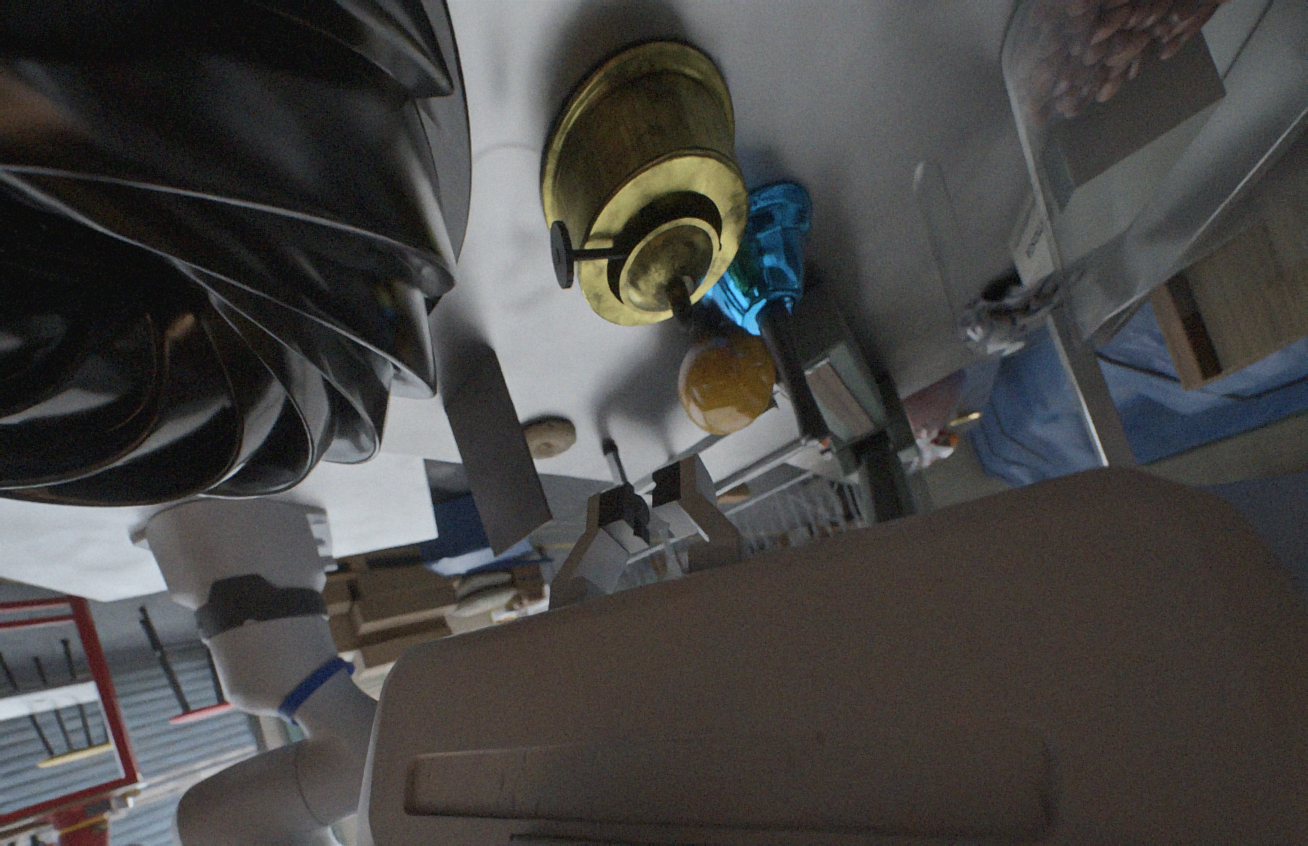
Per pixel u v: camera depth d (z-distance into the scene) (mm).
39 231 131
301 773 457
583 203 174
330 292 116
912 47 185
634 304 210
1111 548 60
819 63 179
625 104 159
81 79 72
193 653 3453
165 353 144
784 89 184
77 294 134
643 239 179
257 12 88
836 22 168
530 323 263
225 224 97
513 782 103
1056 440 1479
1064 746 55
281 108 90
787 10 159
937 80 203
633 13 146
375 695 4383
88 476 148
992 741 61
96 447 148
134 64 75
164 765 3191
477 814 105
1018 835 56
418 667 136
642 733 87
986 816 58
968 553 69
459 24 135
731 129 189
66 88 71
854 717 69
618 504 131
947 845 57
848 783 68
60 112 72
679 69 161
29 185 84
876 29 174
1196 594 53
